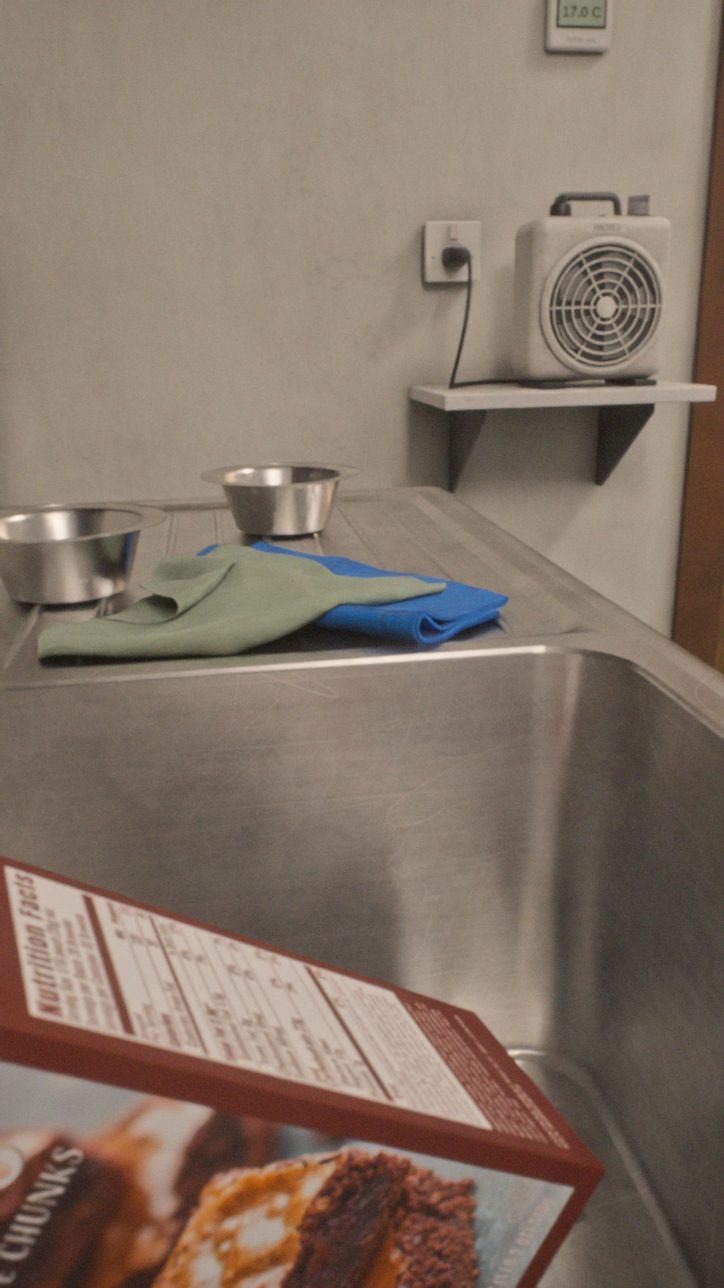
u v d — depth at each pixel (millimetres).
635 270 1363
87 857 565
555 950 623
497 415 1604
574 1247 510
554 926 619
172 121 1400
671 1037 512
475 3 1415
